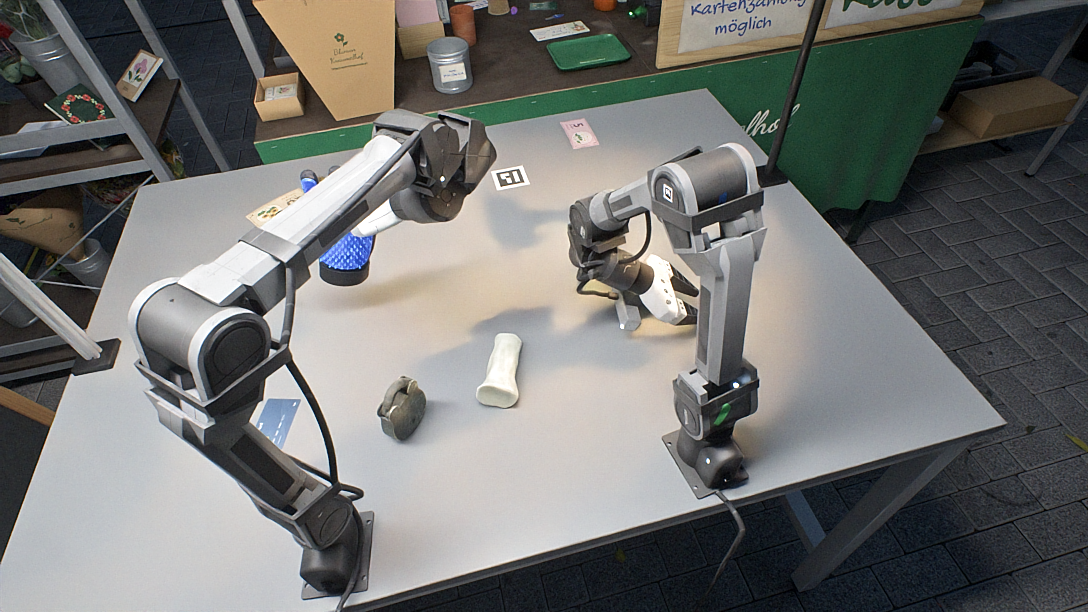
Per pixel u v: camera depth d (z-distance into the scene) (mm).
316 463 813
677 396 699
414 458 812
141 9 1596
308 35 1198
